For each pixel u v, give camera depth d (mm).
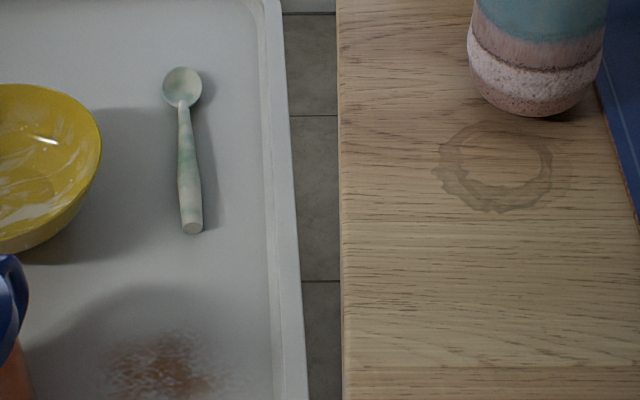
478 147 644
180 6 764
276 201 619
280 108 671
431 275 580
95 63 724
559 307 564
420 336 554
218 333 575
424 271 582
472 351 547
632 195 608
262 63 719
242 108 692
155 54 729
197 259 609
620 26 708
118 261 609
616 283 574
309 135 1696
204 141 672
